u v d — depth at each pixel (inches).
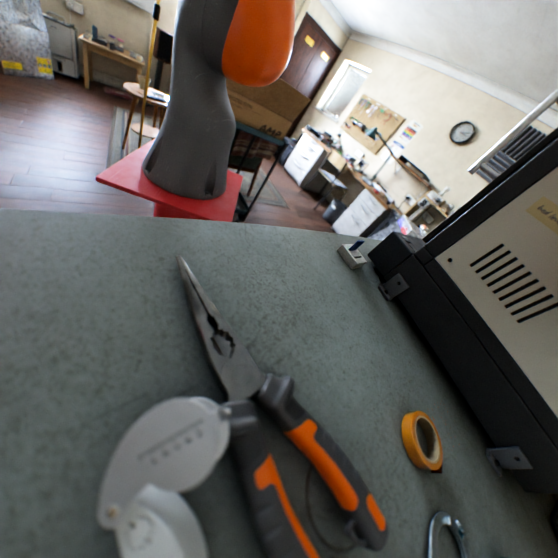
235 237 8.54
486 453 8.24
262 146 63.19
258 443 3.67
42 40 55.49
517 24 39.06
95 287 4.52
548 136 6.46
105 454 2.93
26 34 51.18
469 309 9.27
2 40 47.51
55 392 3.05
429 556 4.10
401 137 95.06
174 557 1.97
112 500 2.17
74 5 60.54
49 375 3.13
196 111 14.65
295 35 97.60
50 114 53.21
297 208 101.64
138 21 73.55
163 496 2.60
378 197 85.99
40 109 52.15
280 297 7.77
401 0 58.74
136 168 17.93
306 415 4.57
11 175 35.79
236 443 3.58
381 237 79.06
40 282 3.88
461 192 78.64
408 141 92.77
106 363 3.78
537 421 7.13
